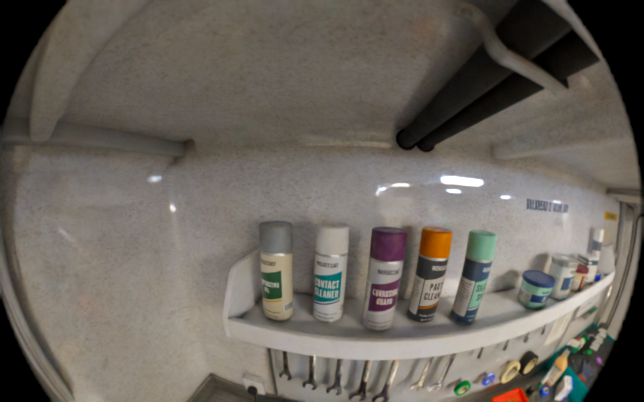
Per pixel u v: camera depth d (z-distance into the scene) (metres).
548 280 0.246
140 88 0.172
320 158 0.450
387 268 0.317
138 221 0.401
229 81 0.219
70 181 0.186
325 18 0.115
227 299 0.322
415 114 0.314
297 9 0.104
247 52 0.161
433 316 0.338
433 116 0.227
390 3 0.087
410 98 0.255
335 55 0.173
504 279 0.393
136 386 0.253
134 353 0.301
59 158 0.146
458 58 0.131
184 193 0.526
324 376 0.498
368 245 0.453
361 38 0.139
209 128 0.421
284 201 0.475
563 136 0.129
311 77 0.224
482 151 0.374
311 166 0.456
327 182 0.454
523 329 0.212
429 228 0.350
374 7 0.096
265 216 0.487
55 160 0.136
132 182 0.373
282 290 0.361
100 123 0.211
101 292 0.256
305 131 0.438
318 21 0.120
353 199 0.448
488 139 0.341
